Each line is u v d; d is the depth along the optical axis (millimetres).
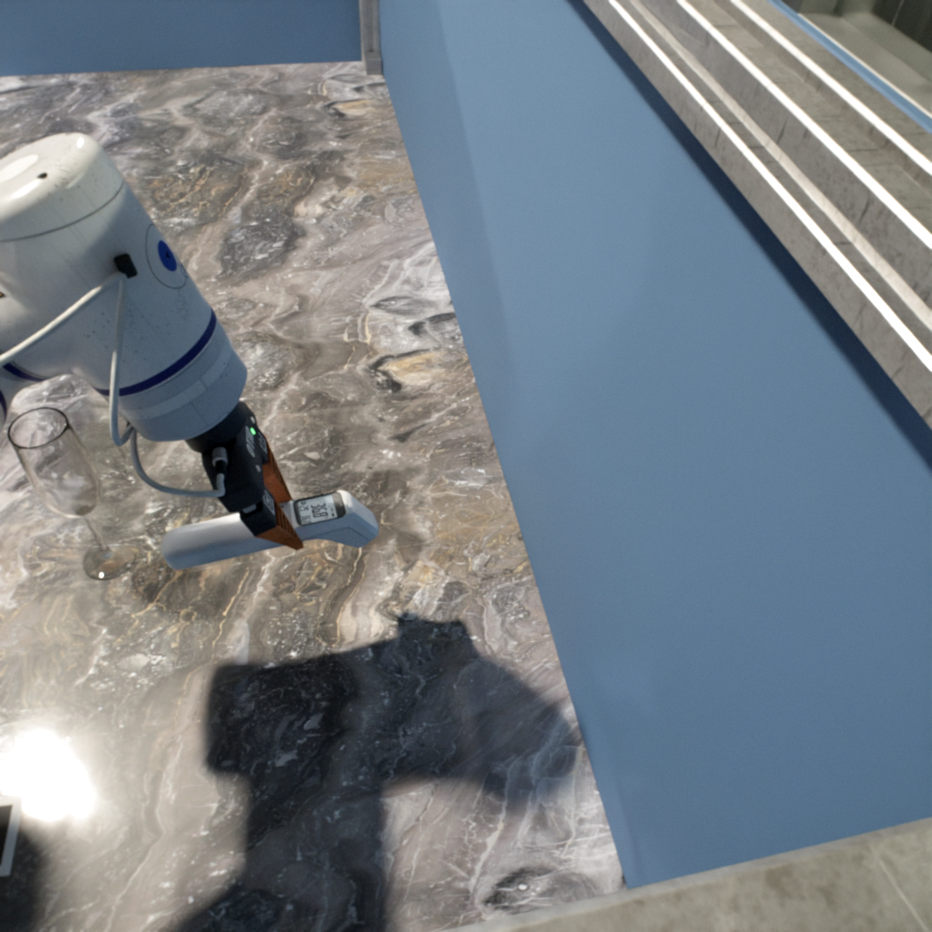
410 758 733
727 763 448
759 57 278
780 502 361
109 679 768
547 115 627
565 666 785
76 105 1565
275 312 1157
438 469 971
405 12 1298
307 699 766
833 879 99
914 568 279
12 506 900
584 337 605
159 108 1571
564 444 694
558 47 581
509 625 831
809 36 295
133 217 467
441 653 806
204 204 1342
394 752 736
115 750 723
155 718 745
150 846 670
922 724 284
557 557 765
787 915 96
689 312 427
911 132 244
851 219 231
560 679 793
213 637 804
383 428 1012
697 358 425
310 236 1293
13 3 1541
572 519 698
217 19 1642
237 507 592
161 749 726
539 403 761
